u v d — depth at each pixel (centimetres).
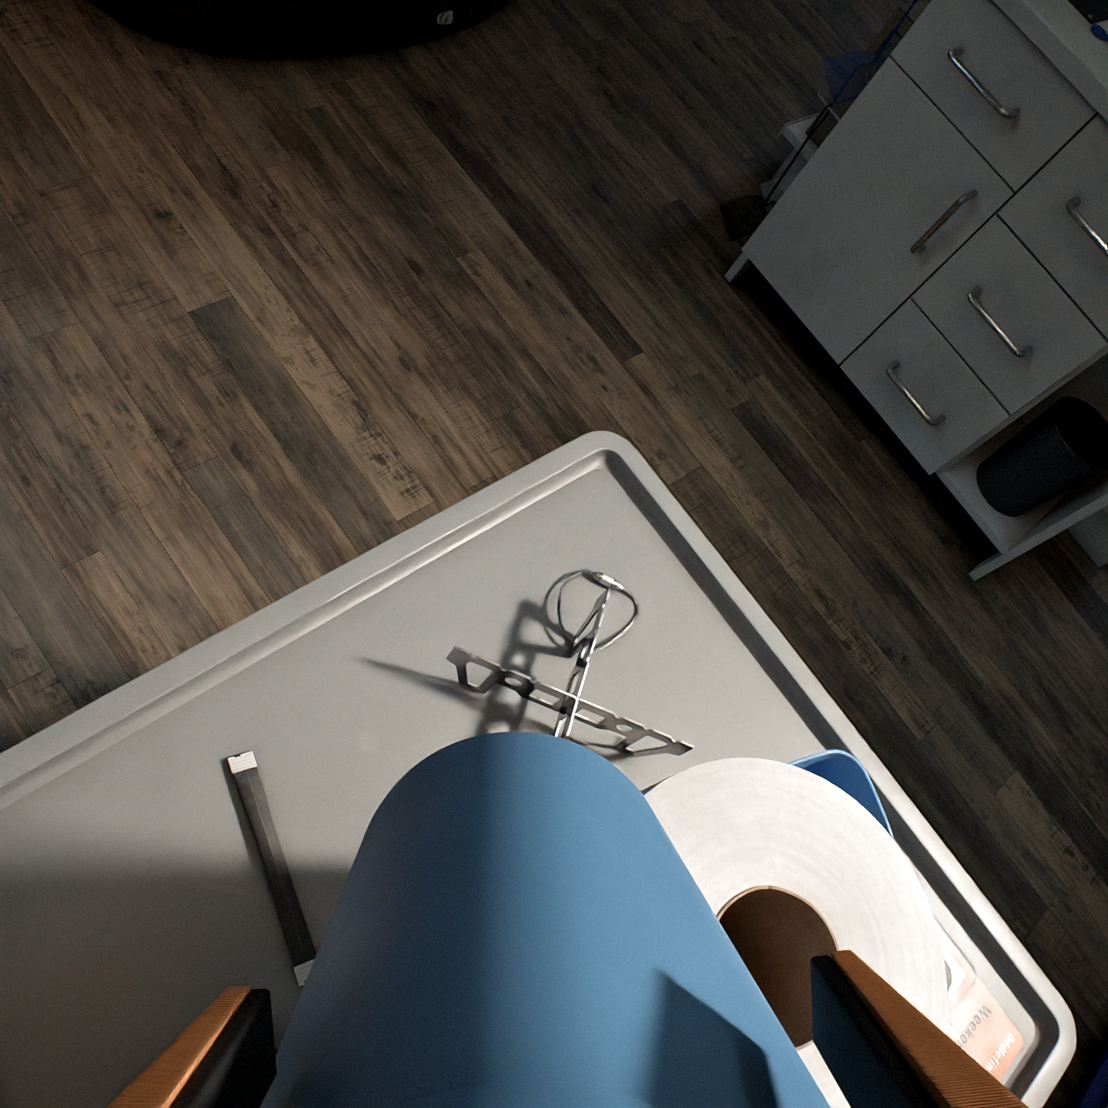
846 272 172.6
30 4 161.1
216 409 142.3
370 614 52.2
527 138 192.1
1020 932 155.9
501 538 57.1
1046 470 167.5
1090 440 172.9
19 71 154.4
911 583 179.4
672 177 203.4
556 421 164.6
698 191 204.6
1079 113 132.2
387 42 184.9
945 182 151.4
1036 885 161.1
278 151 167.3
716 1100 7.9
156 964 41.6
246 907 43.9
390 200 171.9
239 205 159.3
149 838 43.6
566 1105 6.7
